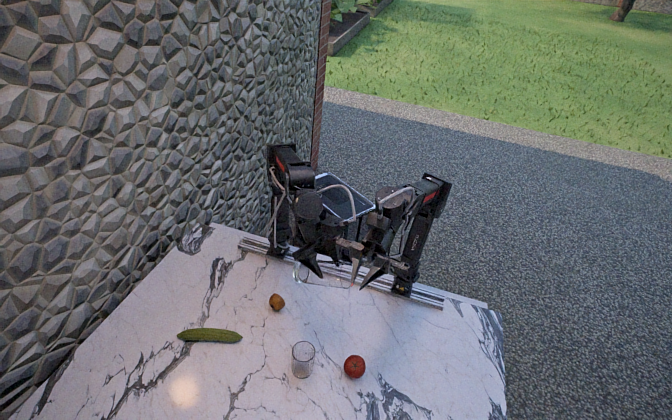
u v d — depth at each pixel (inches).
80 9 36.71
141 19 44.21
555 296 106.92
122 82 43.80
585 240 128.57
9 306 37.27
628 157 183.46
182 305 49.28
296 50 94.70
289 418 39.98
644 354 95.02
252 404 40.66
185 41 52.77
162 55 49.06
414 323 51.17
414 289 54.76
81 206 42.54
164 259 54.95
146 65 46.78
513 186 150.60
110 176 45.60
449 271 109.99
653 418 82.40
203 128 62.79
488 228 127.73
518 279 110.55
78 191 41.64
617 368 90.96
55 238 40.30
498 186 149.31
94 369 41.66
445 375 45.76
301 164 39.03
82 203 42.57
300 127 113.81
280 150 43.77
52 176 38.16
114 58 41.89
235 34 65.03
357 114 186.74
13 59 32.12
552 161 171.29
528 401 82.00
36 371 42.33
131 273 53.97
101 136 42.81
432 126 185.71
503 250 119.82
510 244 122.50
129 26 42.79
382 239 32.98
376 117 186.48
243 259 56.68
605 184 160.26
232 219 83.04
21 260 37.23
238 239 59.82
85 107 39.86
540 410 80.75
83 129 40.29
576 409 81.84
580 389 85.59
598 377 88.48
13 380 39.87
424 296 54.85
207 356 44.28
